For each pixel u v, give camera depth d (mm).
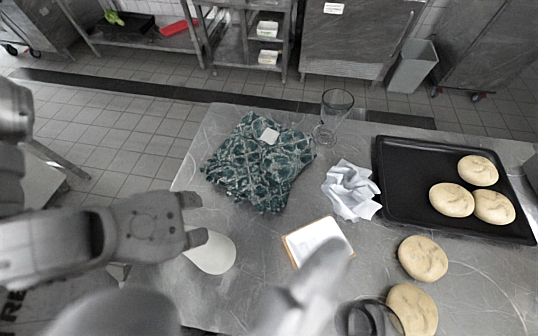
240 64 2019
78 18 2260
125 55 2377
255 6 1522
